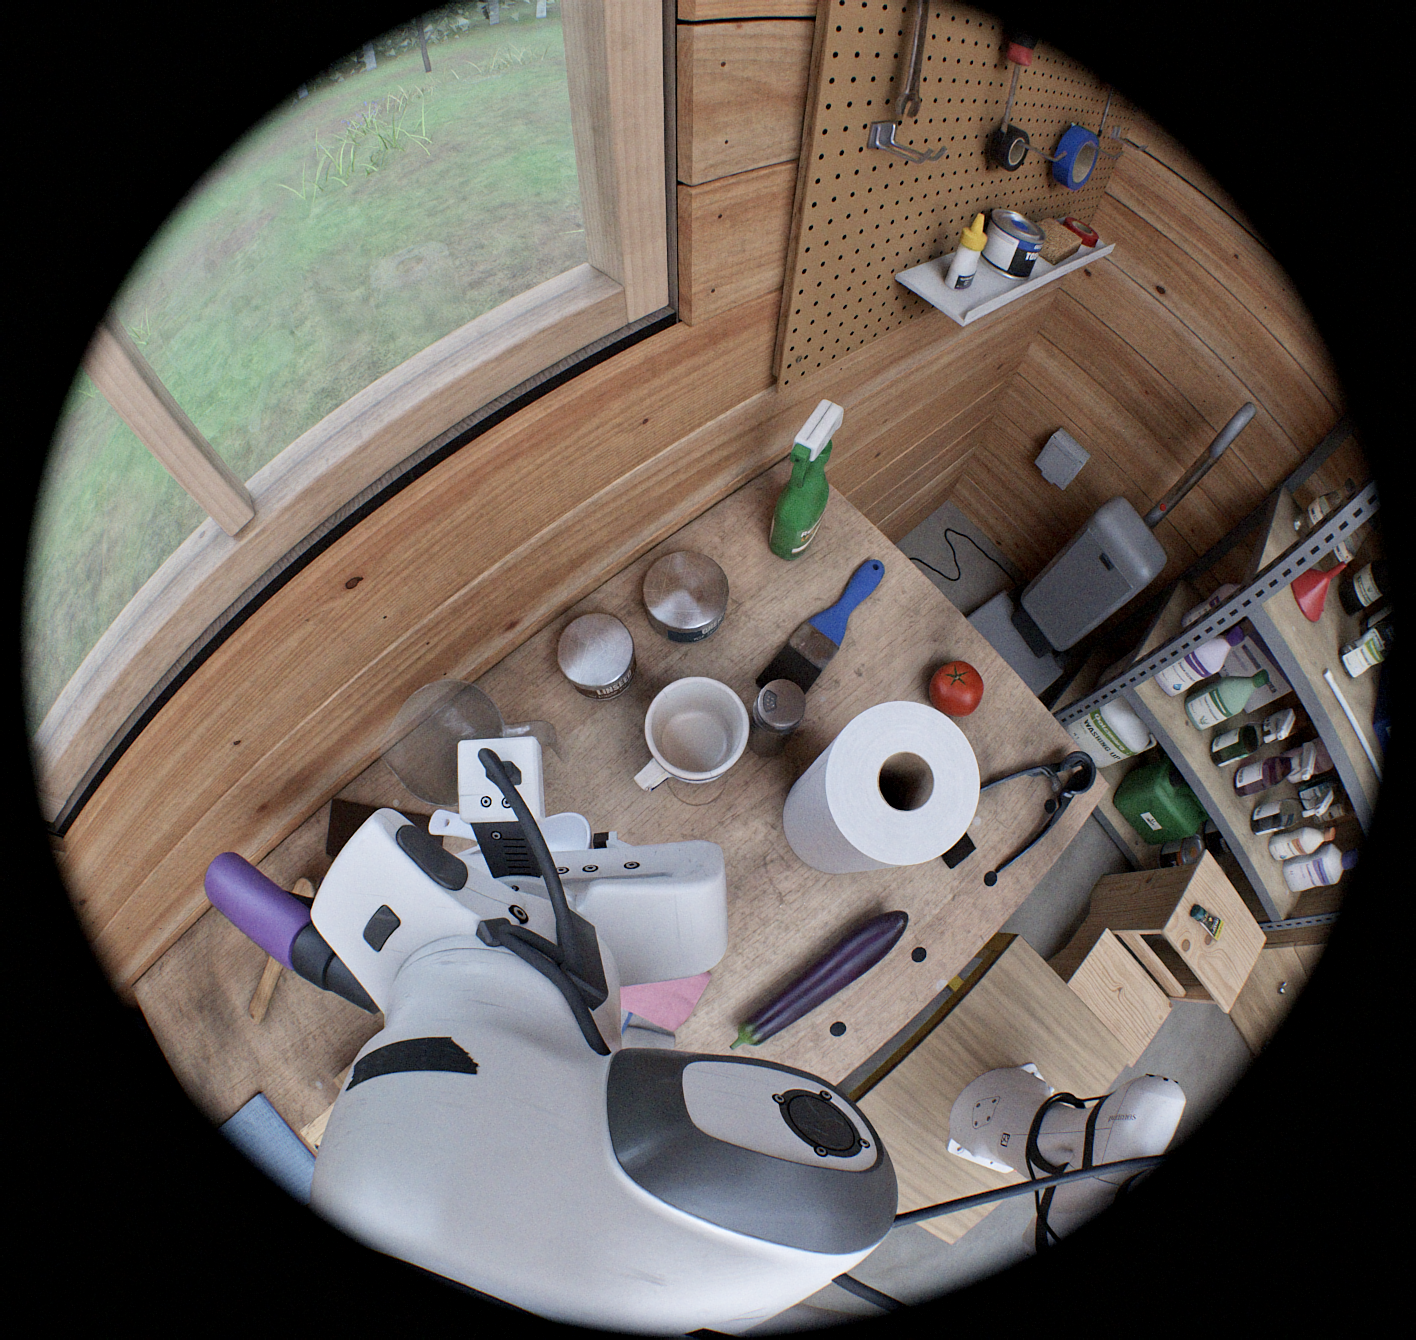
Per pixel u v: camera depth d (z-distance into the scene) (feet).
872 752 1.473
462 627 2.019
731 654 2.368
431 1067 0.378
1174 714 3.507
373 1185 0.242
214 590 1.181
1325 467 2.249
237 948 1.822
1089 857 4.774
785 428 2.535
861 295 1.901
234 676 1.316
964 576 5.805
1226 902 3.093
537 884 0.851
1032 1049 2.288
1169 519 3.843
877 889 2.051
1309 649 2.199
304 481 1.227
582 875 0.956
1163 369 3.113
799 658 2.307
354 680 1.765
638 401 1.763
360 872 0.625
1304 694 2.190
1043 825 2.127
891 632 2.414
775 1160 0.379
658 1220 0.319
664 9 0.753
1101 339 3.426
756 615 2.429
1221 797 3.267
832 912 2.021
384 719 2.056
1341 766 2.024
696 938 0.864
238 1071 1.582
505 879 0.847
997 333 3.326
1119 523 3.553
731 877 2.066
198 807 1.490
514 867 0.849
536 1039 0.470
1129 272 2.830
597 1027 0.567
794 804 1.903
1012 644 5.260
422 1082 0.358
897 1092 2.248
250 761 1.589
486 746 0.844
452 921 0.610
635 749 2.228
